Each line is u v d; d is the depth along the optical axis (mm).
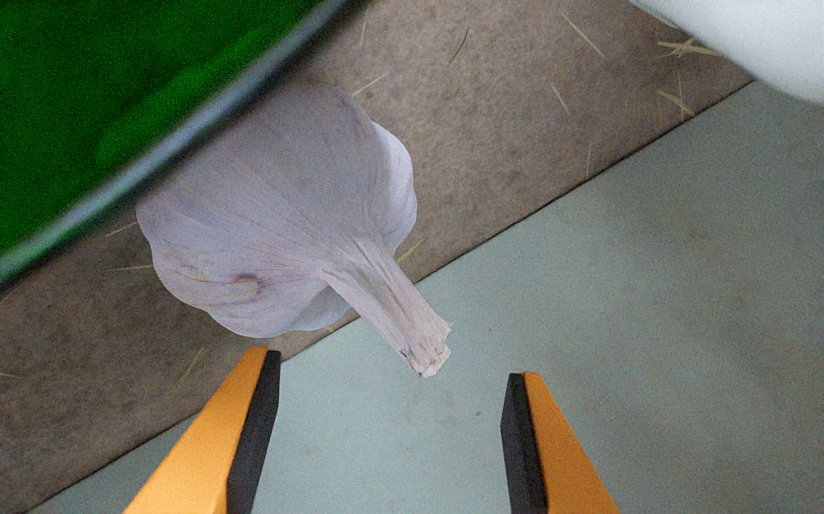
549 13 243
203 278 183
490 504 228
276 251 180
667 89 292
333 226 181
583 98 272
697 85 300
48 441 237
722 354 245
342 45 213
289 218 179
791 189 279
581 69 263
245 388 118
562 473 107
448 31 228
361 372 261
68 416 236
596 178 295
